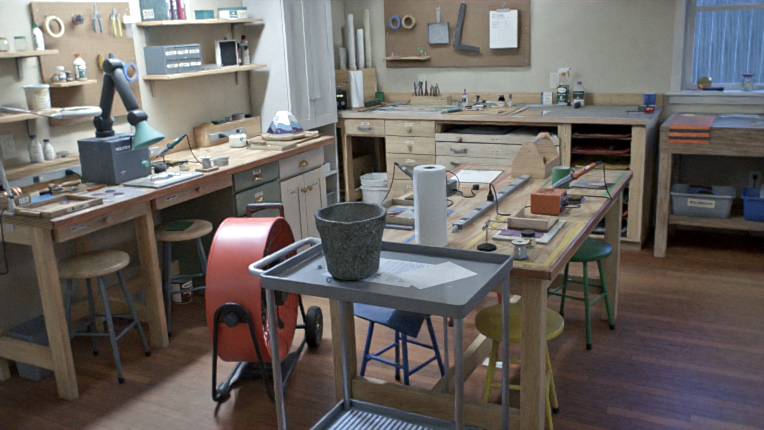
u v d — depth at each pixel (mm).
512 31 5389
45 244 2978
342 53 5875
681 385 3065
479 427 2578
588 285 3623
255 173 4162
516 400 3006
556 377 3181
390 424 2553
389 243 2422
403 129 5321
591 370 3229
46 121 3617
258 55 4910
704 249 4780
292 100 4906
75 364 3521
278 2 4730
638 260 4627
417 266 2252
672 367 3223
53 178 3542
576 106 5103
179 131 4457
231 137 4449
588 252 3397
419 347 3535
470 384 3154
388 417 2601
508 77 5558
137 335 3826
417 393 2668
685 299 3971
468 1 5528
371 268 2145
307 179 4654
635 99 5140
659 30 4979
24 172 3423
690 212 4690
